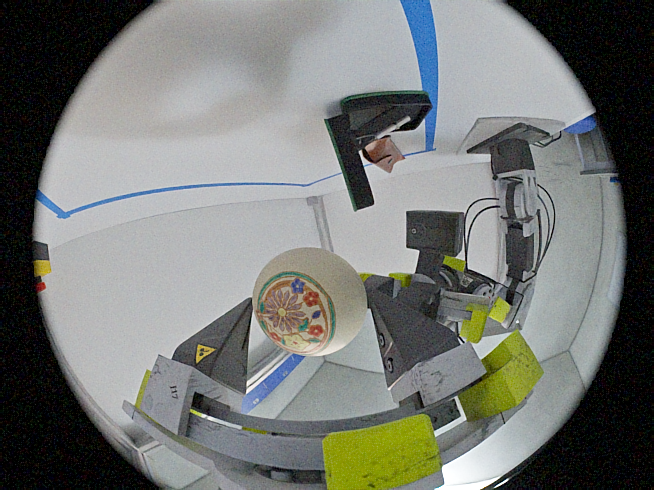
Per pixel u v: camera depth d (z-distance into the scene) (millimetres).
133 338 157
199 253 354
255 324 468
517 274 200
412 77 87
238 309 85
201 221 364
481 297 107
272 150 204
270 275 80
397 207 626
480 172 417
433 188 534
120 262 169
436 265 160
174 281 287
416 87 100
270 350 494
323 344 76
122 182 88
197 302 330
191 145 117
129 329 156
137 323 179
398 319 68
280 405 1255
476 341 88
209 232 383
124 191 104
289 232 646
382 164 261
